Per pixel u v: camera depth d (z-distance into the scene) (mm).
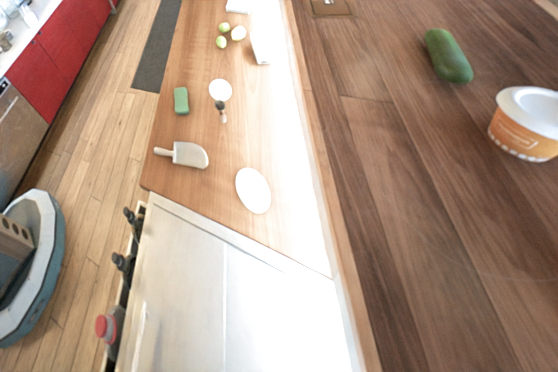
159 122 1023
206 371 566
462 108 515
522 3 613
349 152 524
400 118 536
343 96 600
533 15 588
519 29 578
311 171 724
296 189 721
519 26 582
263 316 590
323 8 797
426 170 472
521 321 350
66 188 1781
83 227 1561
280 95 918
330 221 476
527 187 423
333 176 507
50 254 1378
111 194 1629
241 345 575
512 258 384
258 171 781
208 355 579
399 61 613
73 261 1461
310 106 609
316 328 556
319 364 527
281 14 1178
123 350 639
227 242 690
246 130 875
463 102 521
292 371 533
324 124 573
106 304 1281
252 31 1177
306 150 774
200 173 835
